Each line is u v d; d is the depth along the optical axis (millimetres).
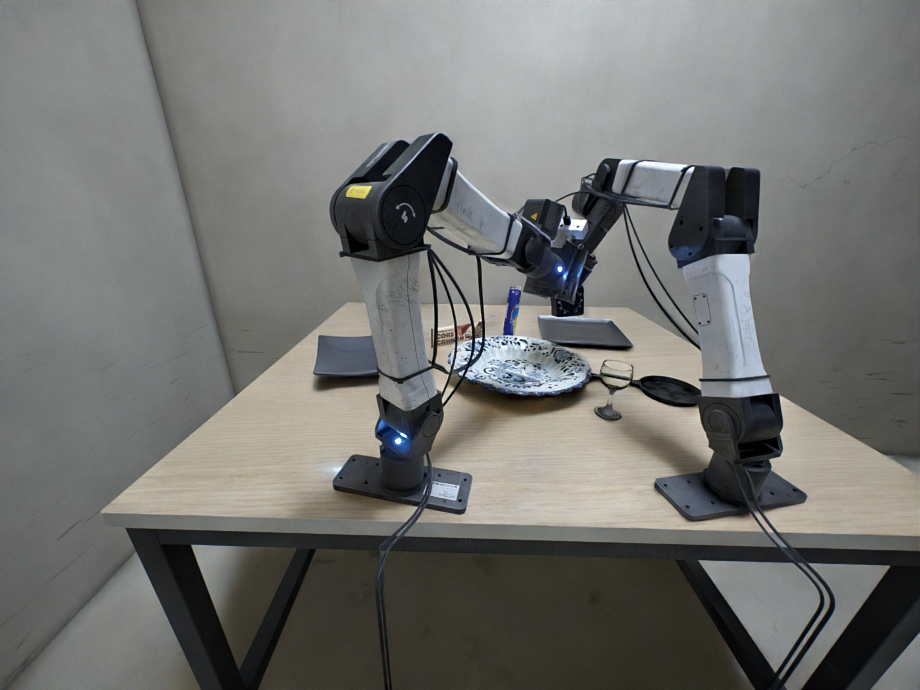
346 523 455
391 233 325
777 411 455
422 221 347
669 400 723
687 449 595
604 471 542
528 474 534
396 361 405
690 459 571
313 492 494
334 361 874
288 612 891
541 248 534
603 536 453
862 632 569
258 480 514
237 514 457
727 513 463
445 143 341
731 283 465
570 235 641
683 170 496
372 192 318
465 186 404
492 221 456
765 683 744
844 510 477
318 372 762
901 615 520
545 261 573
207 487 500
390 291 366
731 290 466
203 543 490
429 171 336
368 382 808
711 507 465
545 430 641
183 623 561
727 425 455
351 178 364
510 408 710
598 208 700
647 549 475
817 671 637
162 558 503
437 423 463
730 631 837
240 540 486
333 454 570
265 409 694
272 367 876
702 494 487
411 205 332
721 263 464
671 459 570
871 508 480
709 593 919
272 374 839
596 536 454
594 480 524
